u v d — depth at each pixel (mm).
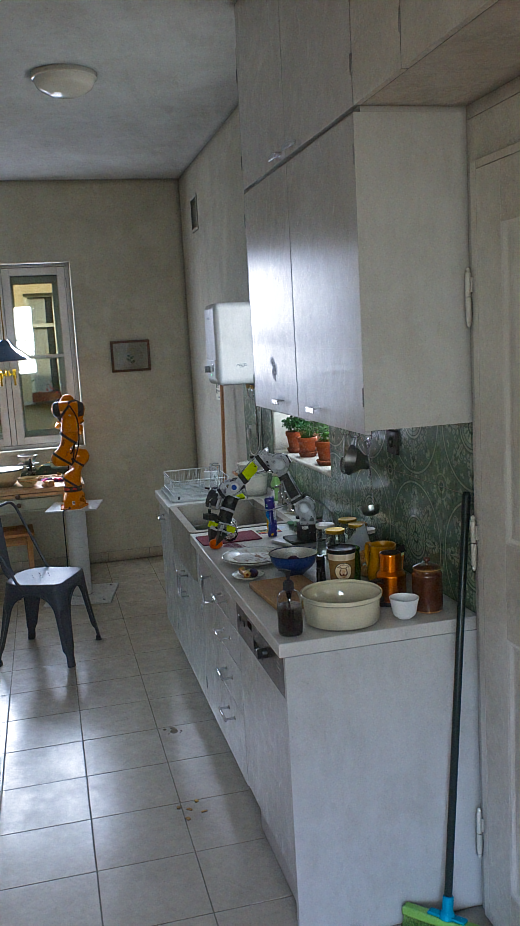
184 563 3985
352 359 2345
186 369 6877
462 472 2487
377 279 2253
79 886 2785
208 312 4583
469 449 2433
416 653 2423
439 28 1701
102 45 3602
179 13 3297
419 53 1795
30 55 3675
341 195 2314
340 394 2466
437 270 2291
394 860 2491
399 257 2260
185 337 6843
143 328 6753
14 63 3766
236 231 4950
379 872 2483
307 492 4025
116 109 4600
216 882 2766
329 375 2545
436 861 2526
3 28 3349
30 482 6086
